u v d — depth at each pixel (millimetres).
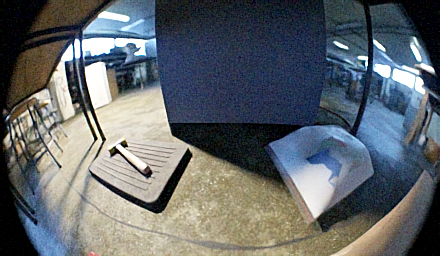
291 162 310
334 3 1355
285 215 244
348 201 216
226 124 689
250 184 344
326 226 184
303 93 437
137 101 1454
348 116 805
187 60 420
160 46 390
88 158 416
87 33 1300
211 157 457
